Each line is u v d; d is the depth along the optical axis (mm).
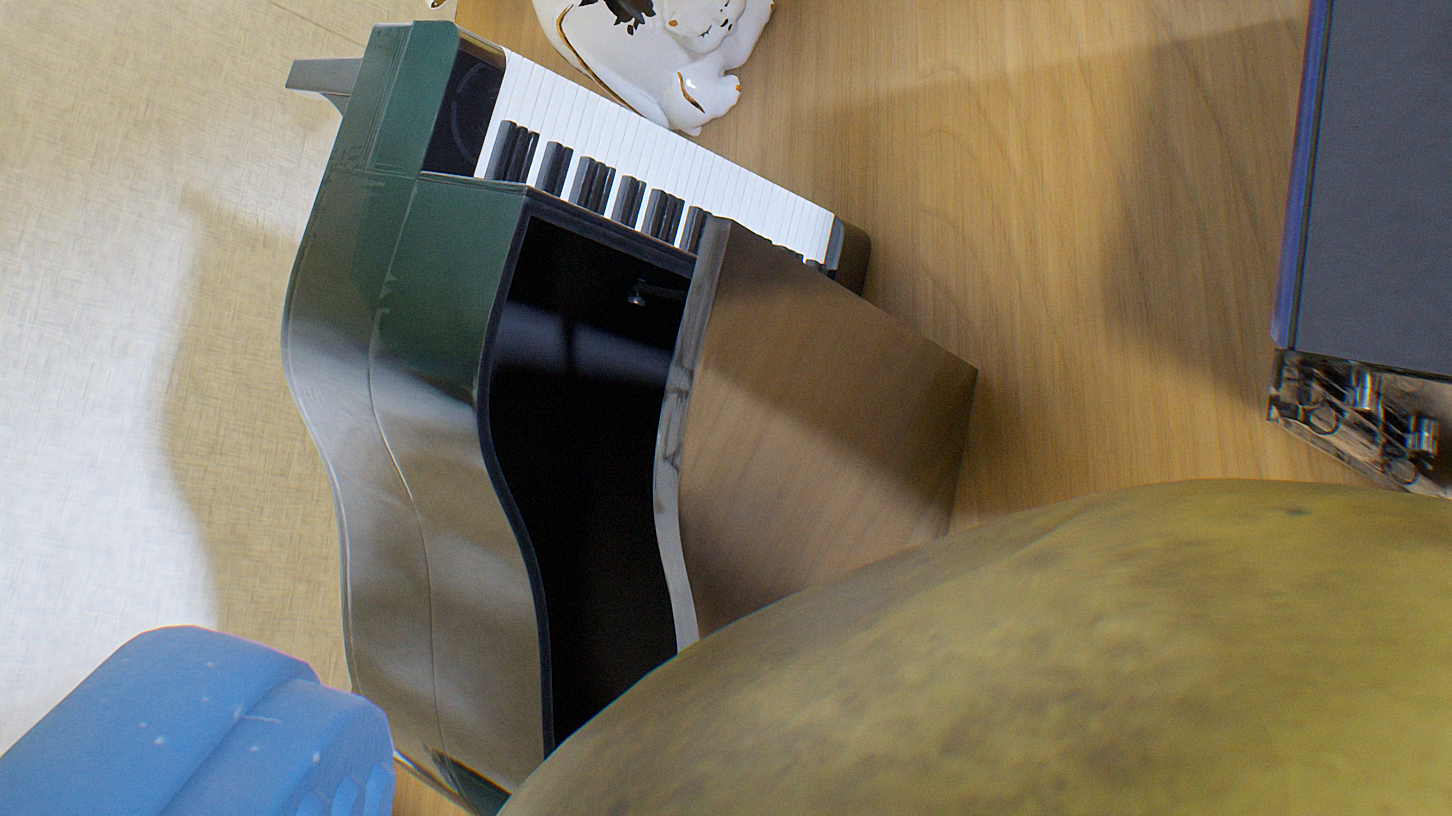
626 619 276
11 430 322
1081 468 271
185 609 347
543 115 253
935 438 268
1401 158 183
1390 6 192
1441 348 172
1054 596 53
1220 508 55
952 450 279
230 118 390
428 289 214
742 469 192
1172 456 261
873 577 64
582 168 258
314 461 388
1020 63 315
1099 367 276
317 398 235
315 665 374
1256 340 259
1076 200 293
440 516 221
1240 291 264
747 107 364
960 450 284
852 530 232
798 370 206
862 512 236
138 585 339
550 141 253
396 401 215
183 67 381
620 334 276
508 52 248
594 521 270
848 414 226
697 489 180
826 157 341
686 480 178
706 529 184
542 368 261
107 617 331
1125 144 291
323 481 389
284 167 401
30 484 323
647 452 281
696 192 283
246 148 392
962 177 313
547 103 254
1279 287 187
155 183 366
